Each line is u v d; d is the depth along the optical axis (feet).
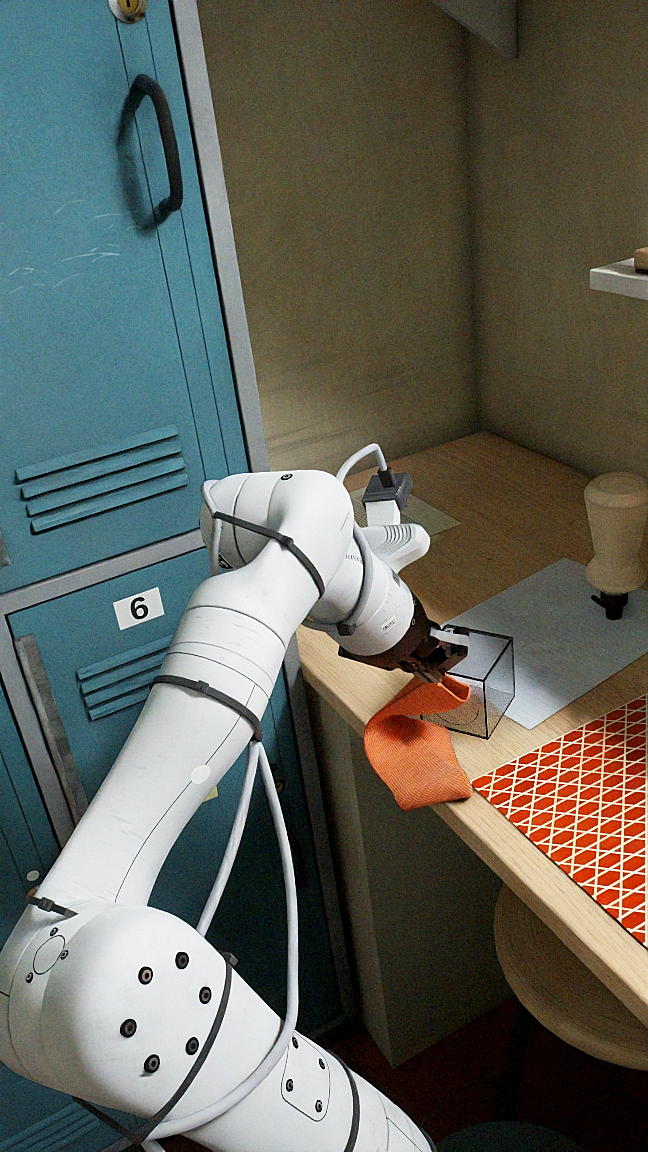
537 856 2.713
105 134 2.653
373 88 4.497
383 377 5.154
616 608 3.670
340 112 4.466
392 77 4.520
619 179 4.056
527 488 4.800
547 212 4.507
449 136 4.782
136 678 3.399
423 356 5.225
